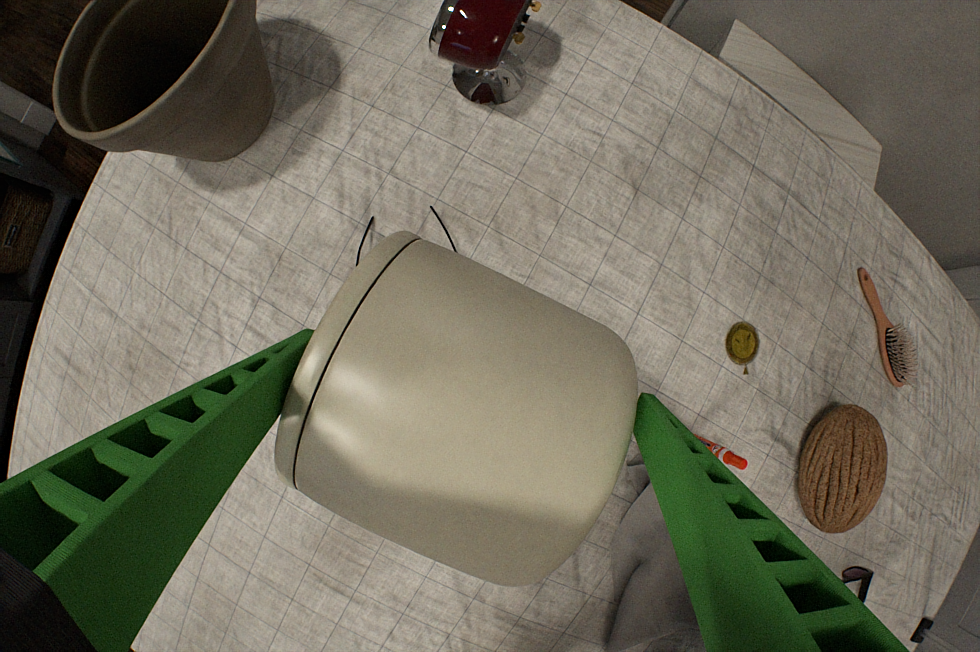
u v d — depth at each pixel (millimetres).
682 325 508
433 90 501
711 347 510
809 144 528
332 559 480
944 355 537
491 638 486
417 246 116
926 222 743
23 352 1162
